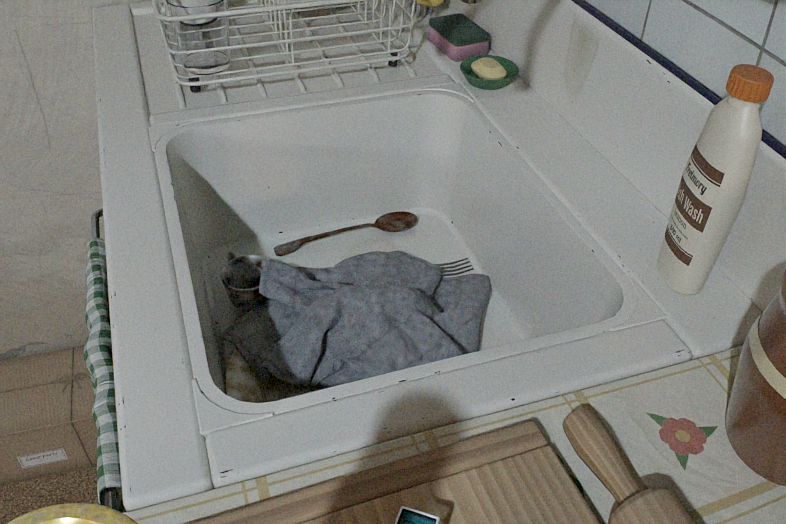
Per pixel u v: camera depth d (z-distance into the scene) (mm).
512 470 466
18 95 1160
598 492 474
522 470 466
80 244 1377
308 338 740
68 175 1279
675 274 612
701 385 544
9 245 1329
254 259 846
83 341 1531
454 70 945
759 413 451
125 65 943
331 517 439
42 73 1151
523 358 563
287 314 795
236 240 938
